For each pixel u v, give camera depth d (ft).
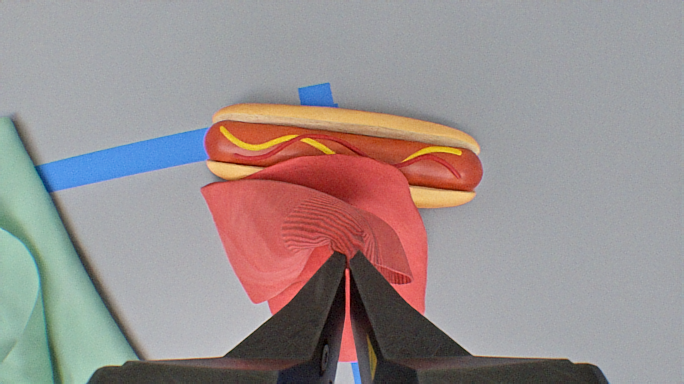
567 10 0.767
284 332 0.254
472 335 0.750
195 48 0.749
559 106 0.762
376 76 0.755
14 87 0.739
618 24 0.769
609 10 0.770
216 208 0.672
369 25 0.757
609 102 0.765
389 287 0.314
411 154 0.652
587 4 0.768
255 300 0.702
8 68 0.739
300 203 0.484
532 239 0.756
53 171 0.737
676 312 0.761
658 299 0.760
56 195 0.737
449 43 0.760
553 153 0.760
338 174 0.621
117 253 0.738
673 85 0.770
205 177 0.745
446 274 0.751
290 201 0.504
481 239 0.754
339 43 0.755
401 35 0.758
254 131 0.651
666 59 0.771
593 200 0.760
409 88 0.756
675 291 0.761
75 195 0.738
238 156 0.648
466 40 0.760
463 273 0.752
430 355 0.229
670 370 0.758
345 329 0.689
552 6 0.766
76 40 0.744
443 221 0.753
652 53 0.770
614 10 0.770
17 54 0.740
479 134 0.757
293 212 0.467
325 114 0.654
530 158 0.759
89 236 0.738
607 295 0.757
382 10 0.758
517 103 0.760
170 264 0.740
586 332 0.755
